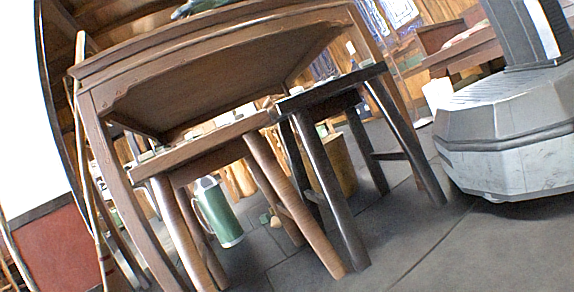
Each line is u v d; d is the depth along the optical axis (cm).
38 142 66.0
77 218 70.5
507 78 52.6
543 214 33.8
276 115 54.7
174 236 44.4
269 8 62.1
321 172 53.8
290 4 64.6
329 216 92.6
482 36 112.1
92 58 44.7
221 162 59.8
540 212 34.8
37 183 62.9
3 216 49.6
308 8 64.6
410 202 72.1
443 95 130.0
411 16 248.0
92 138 43.9
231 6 57.1
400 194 81.3
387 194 86.9
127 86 47.8
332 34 85.5
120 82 47.3
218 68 77.2
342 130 410.3
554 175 31.1
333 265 52.7
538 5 35.4
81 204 72.4
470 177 49.2
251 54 79.1
